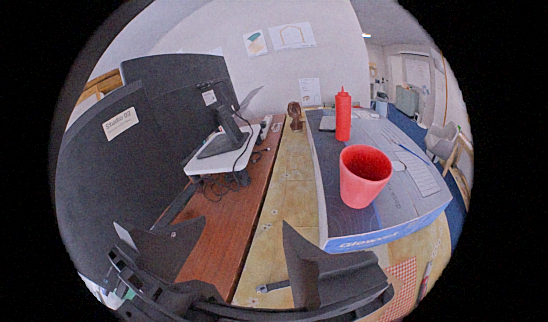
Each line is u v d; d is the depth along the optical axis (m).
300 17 0.659
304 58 0.963
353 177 0.168
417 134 1.352
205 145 0.706
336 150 0.372
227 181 0.572
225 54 1.084
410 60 0.971
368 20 0.728
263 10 0.669
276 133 0.863
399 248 0.160
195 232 0.098
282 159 0.630
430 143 0.599
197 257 0.312
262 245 0.326
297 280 0.051
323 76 1.027
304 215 0.374
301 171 0.534
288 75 1.123
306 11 0.588
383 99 0.481
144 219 0.183
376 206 0.193
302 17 0.654
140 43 0.672
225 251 0.323
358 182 0.163
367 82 0.884
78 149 0.053
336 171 0.306
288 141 0.756
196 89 0.410
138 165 0.177
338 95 0.331
